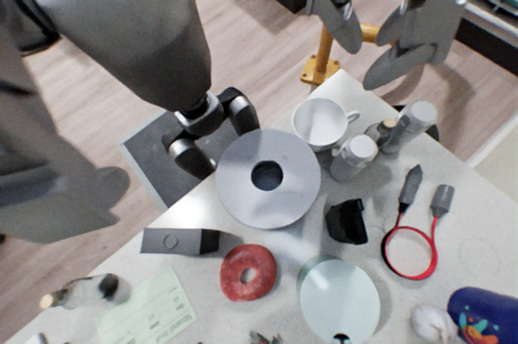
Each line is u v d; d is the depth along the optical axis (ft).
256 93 4.996
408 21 0.416
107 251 4.215
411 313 1.002
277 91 4.963
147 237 0.975
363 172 1.263
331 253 1.150
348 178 1.181
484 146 4.053
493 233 1.112
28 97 0.212
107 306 1.168
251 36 5.518
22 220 0.222
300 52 5.234
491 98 4.464
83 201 0.237
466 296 0.972
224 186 0.984
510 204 1.145
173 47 1.244
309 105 1.229
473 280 1.059
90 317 1.159
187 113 1.932
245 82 5.114
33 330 1.165
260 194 0.959
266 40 5.436
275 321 1.080
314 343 1.040
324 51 4.300
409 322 1.032
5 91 0.187
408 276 1.066
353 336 0.822
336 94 1.432
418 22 0.405
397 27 0.589
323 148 1.140
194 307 1.130
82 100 5.378
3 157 0.222
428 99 4.579
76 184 0.233
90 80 5.549
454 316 0.981
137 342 1.101
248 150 1.027
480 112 4.396
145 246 0.964
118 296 1.178
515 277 1.048
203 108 1.957
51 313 1.182
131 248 1.249
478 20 4.441
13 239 4.456
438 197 1.125
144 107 5.153
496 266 1.068
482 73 4.650
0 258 4.360
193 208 1.287
